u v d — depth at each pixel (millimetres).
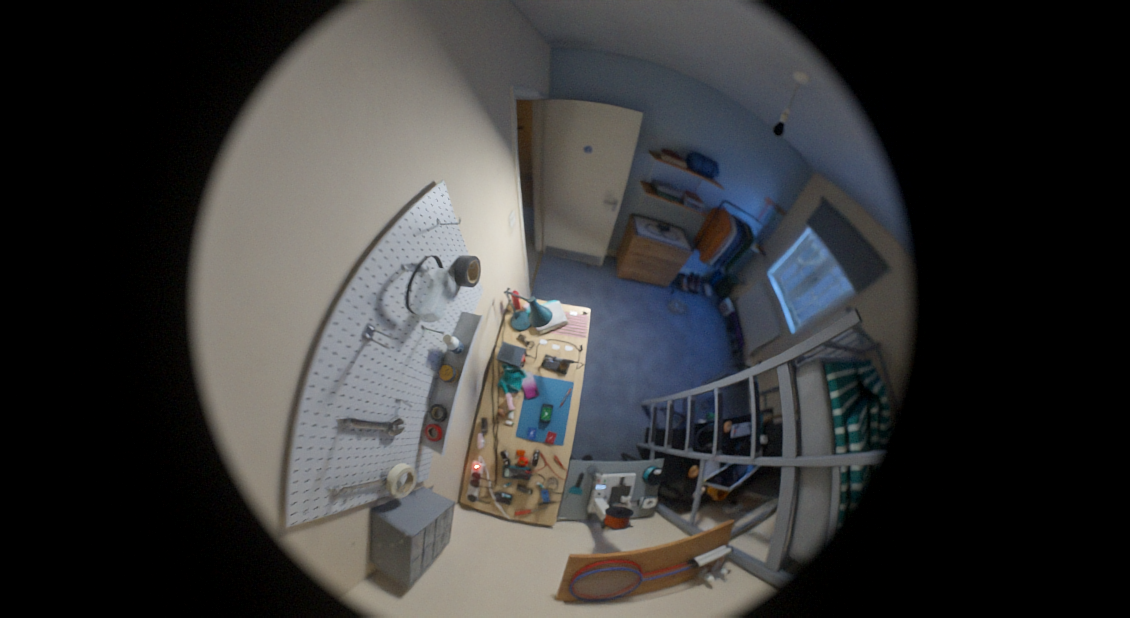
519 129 2953
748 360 1782
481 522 533
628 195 1901
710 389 807
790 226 1059
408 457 358
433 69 173
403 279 377
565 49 645
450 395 542
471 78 301
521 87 589
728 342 2027
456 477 690
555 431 941
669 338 2074
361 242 244
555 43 554
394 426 312
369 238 262
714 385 784
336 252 188
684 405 1544
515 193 1090
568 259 2669
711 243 1642
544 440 911
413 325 437
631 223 1985
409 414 405
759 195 1166
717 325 2177
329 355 175
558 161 1549
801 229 877
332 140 92
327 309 184
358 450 192
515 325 1267
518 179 1035
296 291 115
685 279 2399
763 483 459
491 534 451
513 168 940
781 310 1300
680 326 2163
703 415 1178
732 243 1443
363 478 171
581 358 1185
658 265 2115
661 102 901
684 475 737
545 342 1229
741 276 2183
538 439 912
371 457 221
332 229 167
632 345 2028
